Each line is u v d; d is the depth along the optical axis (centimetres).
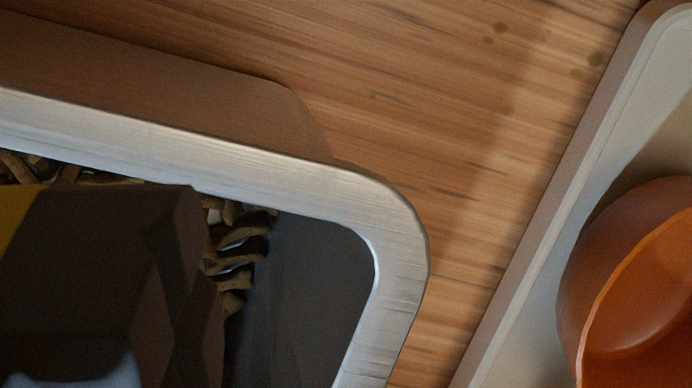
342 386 21.0
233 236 26.4
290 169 18.7
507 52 27.1
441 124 27.6
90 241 6.4
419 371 30.8
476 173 28.5
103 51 22.8
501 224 29.3
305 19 25.5
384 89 26.8
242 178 18.5
